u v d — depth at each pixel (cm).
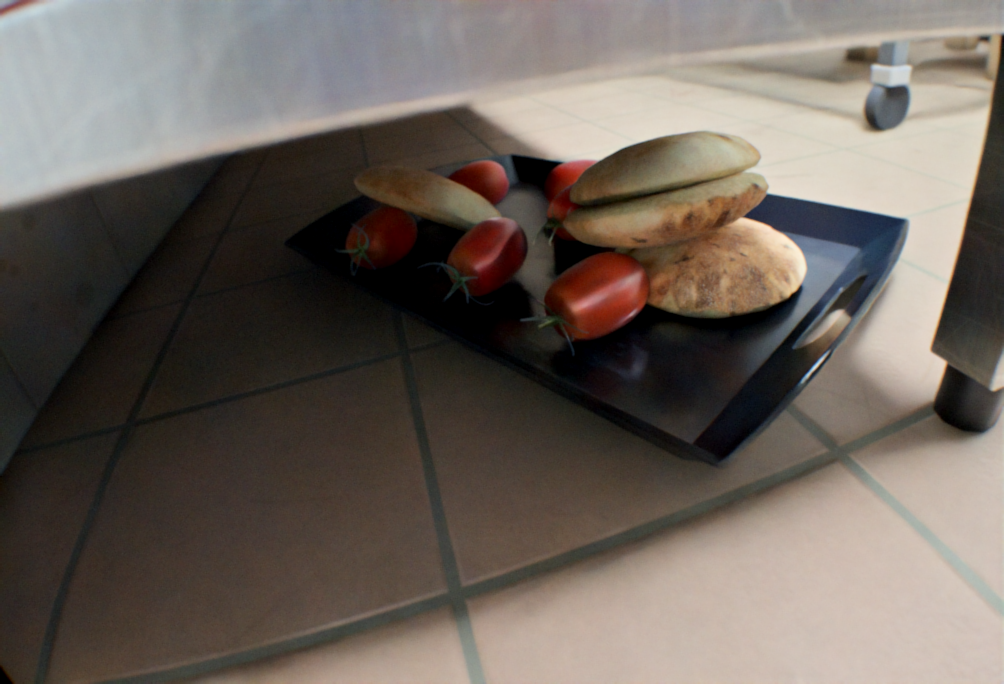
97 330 49.5
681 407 30.6
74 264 48.3
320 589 23.6
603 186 38.7
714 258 38.3
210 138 9.9
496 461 29.3
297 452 31.8
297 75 9.9
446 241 56.3
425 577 23.7
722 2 11.6
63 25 8.3
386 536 25.9
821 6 12.3
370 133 114.8
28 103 8.6
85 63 8.7
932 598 19.3
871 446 26.6
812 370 26.2
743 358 33.7
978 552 20.5
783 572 21.6
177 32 9.0
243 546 26.1
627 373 33.9
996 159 20.9
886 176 58.6
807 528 23.2
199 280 56.7
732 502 25.1
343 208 58.7
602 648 20.0
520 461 29.1
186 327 47.6
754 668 18.5
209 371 40.7
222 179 97.1
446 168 67.0
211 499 29.1
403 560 24.6
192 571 24.9
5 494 30.5
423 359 38.6
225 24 9.2
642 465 27.8
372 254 48.6
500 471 28.7
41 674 19.7
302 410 35.2
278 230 67.3
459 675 19.7
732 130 81.8
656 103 105.4
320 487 29.1
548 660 19.9
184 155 9.9
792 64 131.6
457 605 22.4
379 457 30.6
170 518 28.1
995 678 15.8
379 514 27.1
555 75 11.3
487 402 33.7
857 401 29.5
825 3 12.3
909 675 17.0
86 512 28.8
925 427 27.0
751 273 37.0
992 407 25.1
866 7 12.7
